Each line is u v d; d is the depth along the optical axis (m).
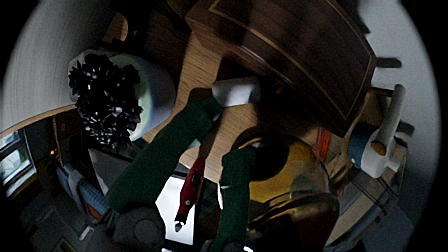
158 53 0.213
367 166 0.169
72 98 0.155
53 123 0.634
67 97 0.216
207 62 0.216
